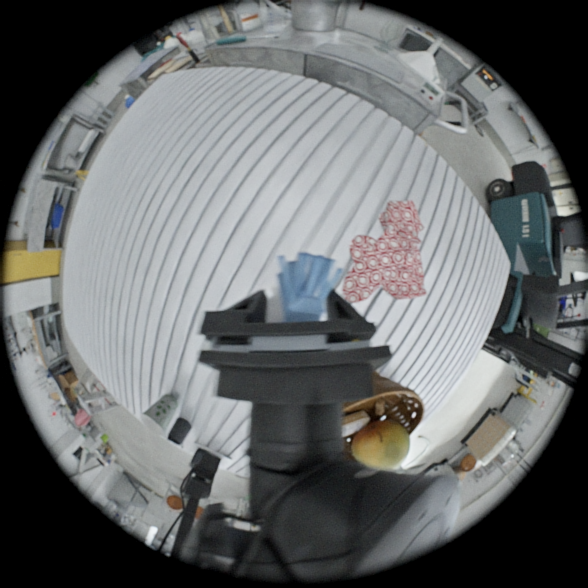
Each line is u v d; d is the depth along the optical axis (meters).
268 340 0.087
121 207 0.260
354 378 0.072
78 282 0.281
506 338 0.687
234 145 0.251
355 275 0.293
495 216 0.880
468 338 0.328
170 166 0.254
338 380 0.072
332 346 0.087
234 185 0.267
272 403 0.068
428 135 0.949
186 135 0.238
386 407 0.347
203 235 0.279
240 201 0.272
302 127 0.248
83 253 0.266
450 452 1.935
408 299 0.304
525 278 0.533
